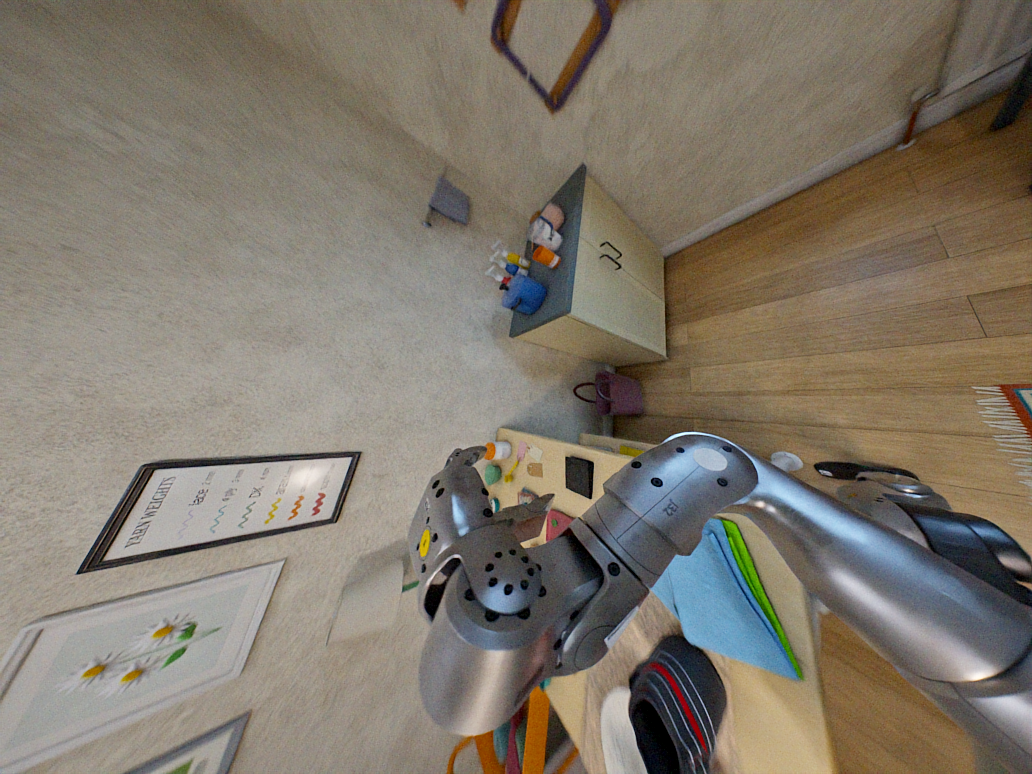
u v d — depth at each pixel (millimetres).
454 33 688
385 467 744
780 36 657
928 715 571
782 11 617
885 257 822
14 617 392
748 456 162
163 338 522
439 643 90
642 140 926
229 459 546
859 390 787
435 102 849
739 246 1220
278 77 715
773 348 996
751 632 277
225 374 569
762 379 997
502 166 1060
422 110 875
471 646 85
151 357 509
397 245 863
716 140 910
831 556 111
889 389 741
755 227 1184
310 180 728
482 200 1143
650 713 271
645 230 1374
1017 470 567
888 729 603
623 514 139
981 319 654
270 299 636
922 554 104
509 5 628
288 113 718
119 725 425
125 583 456
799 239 1028
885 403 740
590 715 405
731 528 323
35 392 429
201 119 604
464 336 980
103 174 504
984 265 672
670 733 238
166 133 565
